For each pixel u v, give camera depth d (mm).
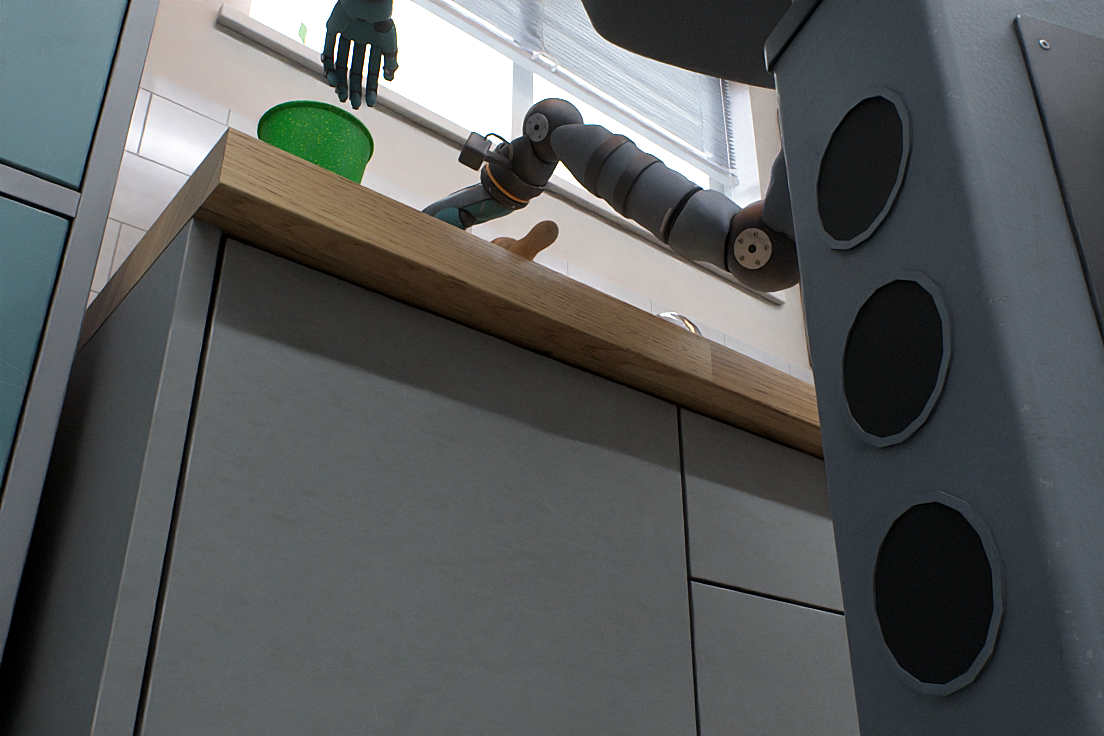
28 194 620
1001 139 296
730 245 833
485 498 624
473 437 635
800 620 792
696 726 682
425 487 597
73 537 563
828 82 368
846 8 363
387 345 615
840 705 788
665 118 2103
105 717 440
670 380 752
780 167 794
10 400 571
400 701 537
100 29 694
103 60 687
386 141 1482
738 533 778
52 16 673
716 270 1928
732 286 1966
